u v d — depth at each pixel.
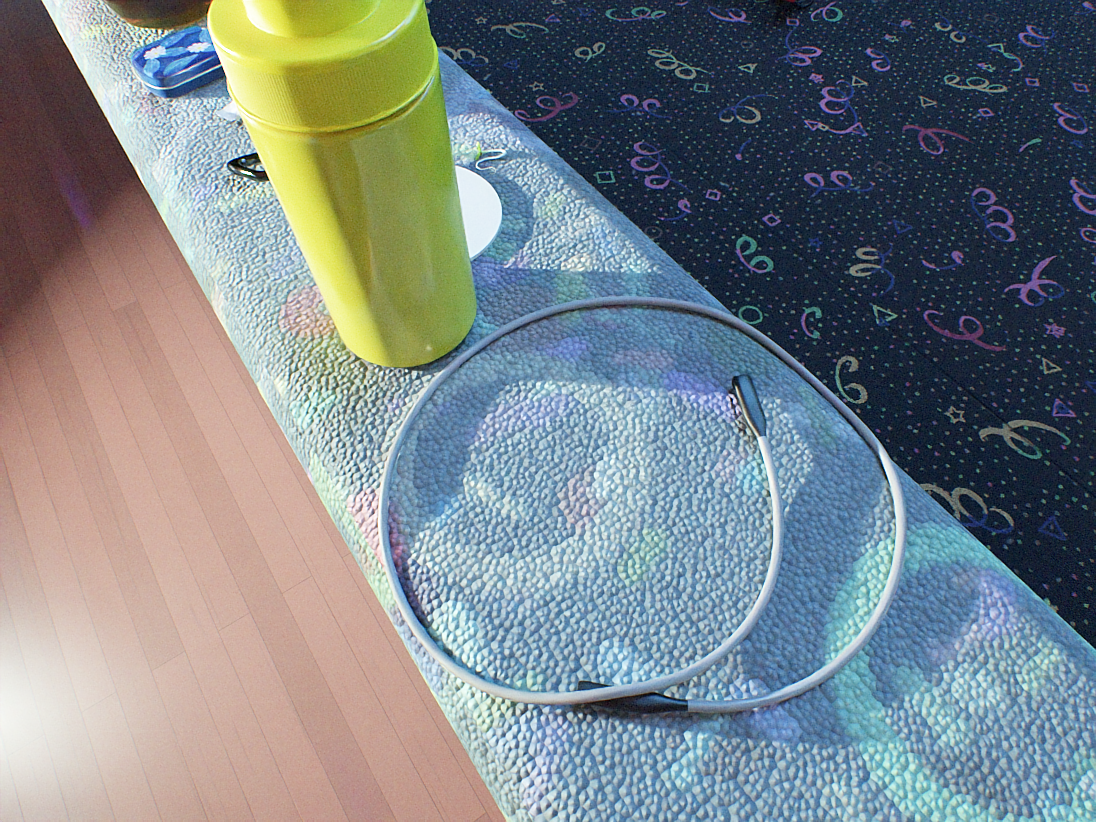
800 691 0.252
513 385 0.330
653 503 0.297
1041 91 2.030
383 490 0.295
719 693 0.255
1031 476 1.326
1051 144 1.891
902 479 0.308
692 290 0.366
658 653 0.263
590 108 1.953
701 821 0.233
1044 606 0.280
